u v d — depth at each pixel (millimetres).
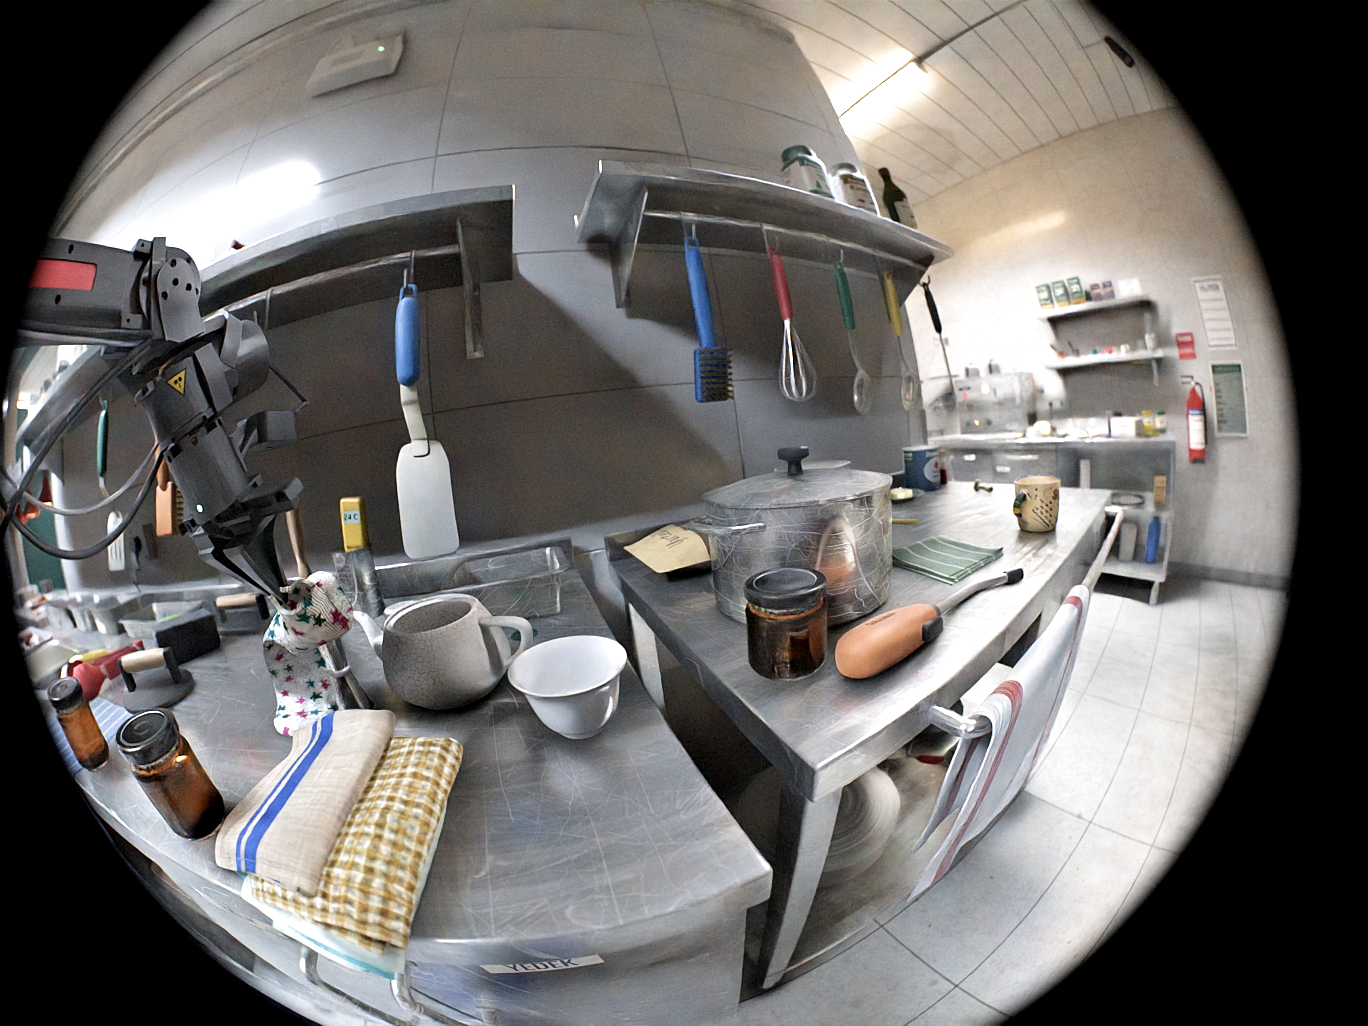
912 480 911
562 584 641
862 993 199
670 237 739
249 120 377
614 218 638
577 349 738
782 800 257
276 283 403
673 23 758
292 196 504
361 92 509
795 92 905
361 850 99
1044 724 254
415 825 133
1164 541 946
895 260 780
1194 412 635
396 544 646
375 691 313
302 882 60
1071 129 757
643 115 751
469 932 86
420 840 126
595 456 757
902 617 281
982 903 286
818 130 929
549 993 112
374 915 66
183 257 102
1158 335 843
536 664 290
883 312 993
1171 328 722
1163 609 729
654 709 288
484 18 573
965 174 1791
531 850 150
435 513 466
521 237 691
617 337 761
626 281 704
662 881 128
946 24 555
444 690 273
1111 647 826
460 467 681
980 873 380
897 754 790
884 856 490
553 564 622
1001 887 296
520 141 668
